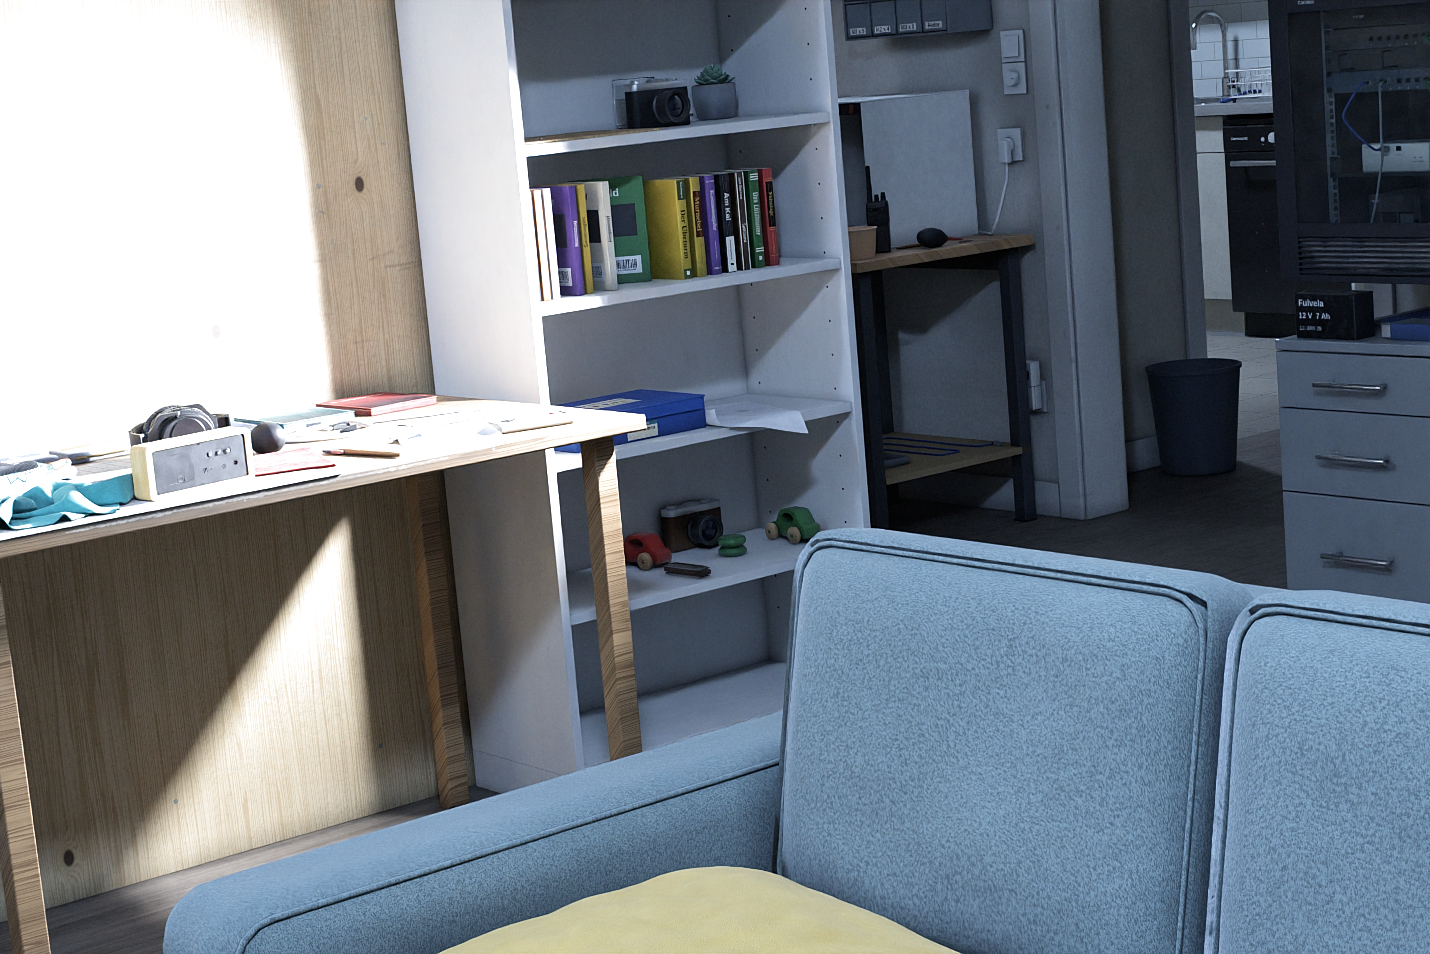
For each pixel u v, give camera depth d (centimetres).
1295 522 538.1
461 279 446.3
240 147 432.5
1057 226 658.4
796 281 485.1
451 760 456.2
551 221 439.8
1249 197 984.1
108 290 419.6
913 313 708.5
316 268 443.4
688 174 469.7
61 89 411.8
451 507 461.7
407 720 462.2
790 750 251.4
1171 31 727.9
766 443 500.5
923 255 639.3
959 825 230.4
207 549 434.5
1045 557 229.4
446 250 448.5
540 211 437.5
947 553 237.9
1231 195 990.8
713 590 500.8
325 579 449.3
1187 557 613.7
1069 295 659.8
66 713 420.7
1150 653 215.9
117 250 420.0
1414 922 193.1
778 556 476.9
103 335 419.6
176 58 423.9
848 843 242.4
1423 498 511.7
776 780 258.1
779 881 231.2
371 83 447.4
